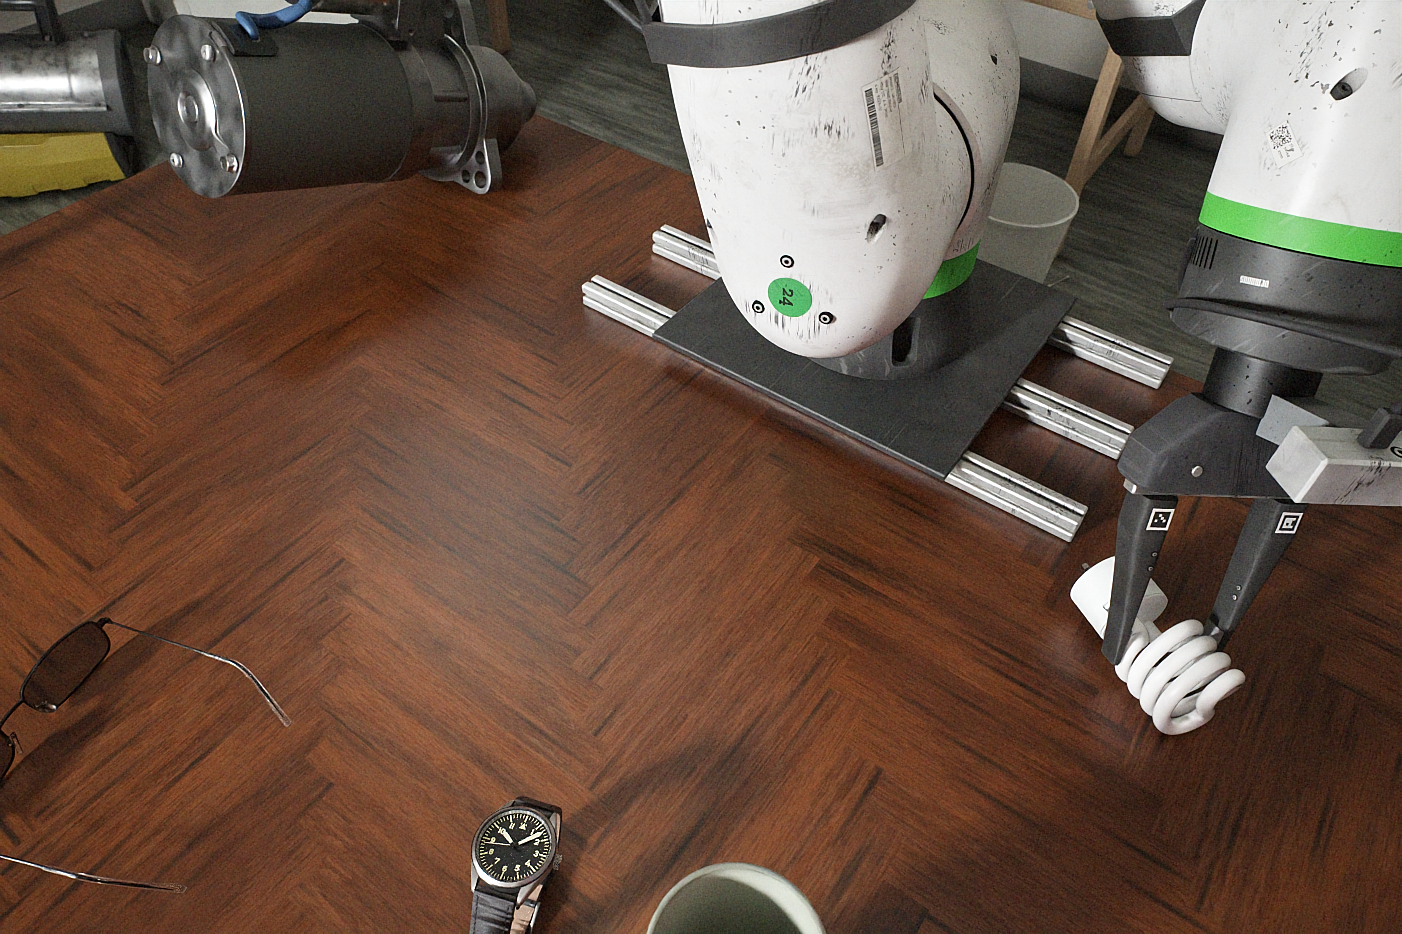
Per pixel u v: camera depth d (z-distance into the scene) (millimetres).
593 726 549
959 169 518
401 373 750
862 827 513
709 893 354
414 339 778
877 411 696
